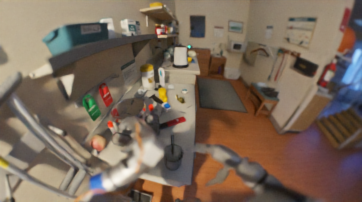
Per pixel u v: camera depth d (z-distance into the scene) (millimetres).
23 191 145
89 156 456
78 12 278
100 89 464
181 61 993
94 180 176
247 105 1807
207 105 1923
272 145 1053
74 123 374
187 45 2951
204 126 1540
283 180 669
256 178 156
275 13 932
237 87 2405
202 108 1875
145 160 198
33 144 205
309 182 484
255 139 1202
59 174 289
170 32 1209
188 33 2706
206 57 2643
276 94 1195
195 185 923
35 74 172
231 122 1527
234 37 2342
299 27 581
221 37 2481
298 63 710
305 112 793
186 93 781
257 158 987
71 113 357
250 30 1886
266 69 1530
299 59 682
